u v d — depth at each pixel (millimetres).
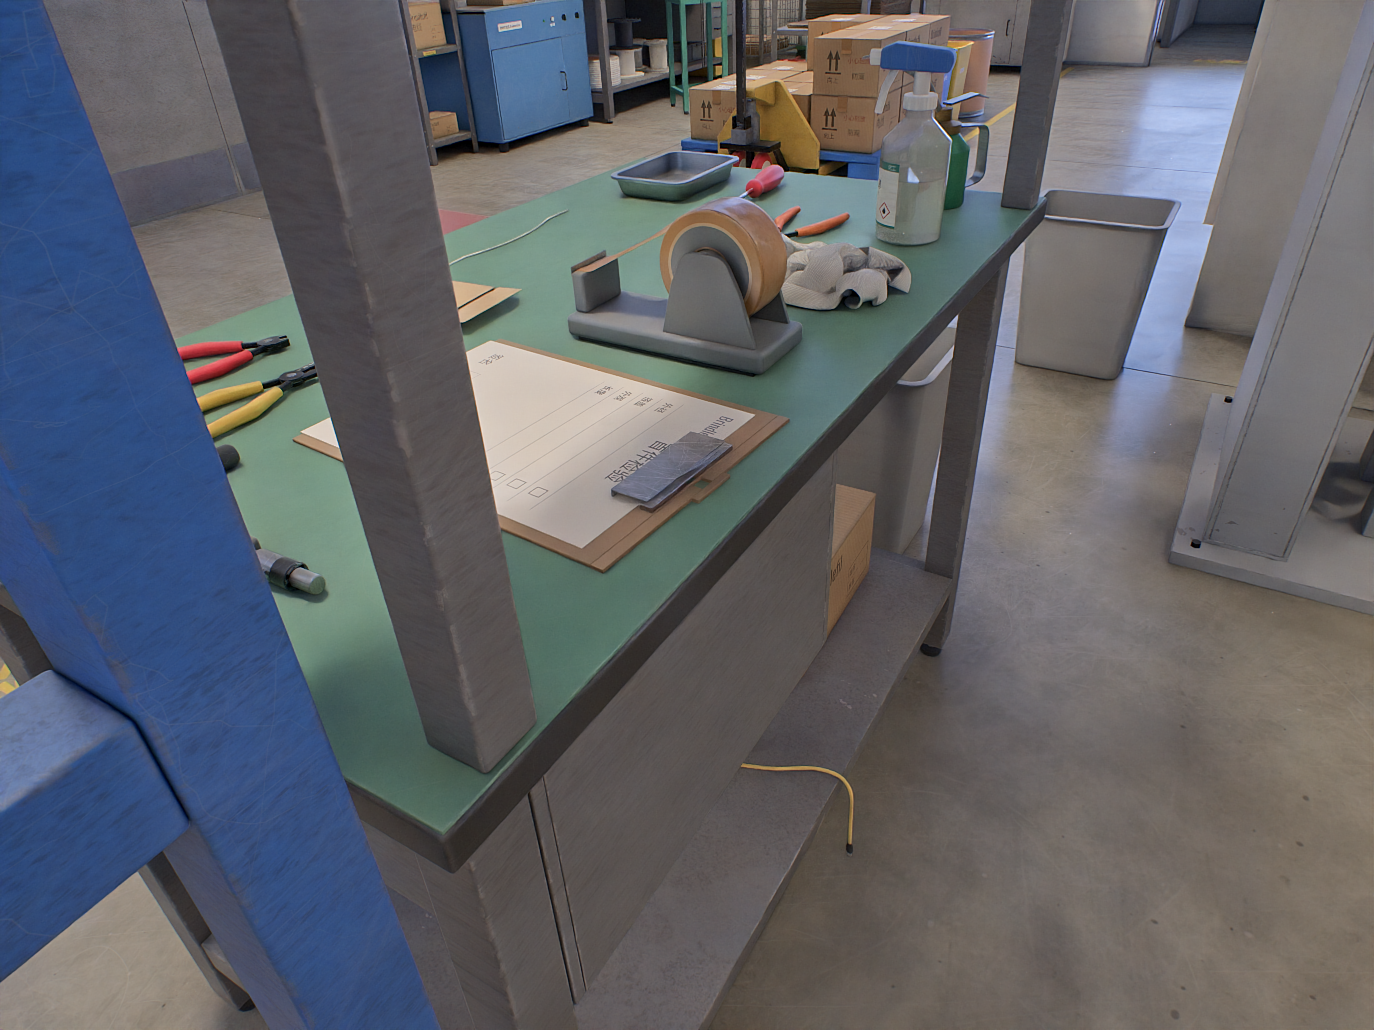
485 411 729
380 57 271
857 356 798
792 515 755
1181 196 3992
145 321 227
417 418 323
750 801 1138
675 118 6001
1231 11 8931
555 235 1142
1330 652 1584
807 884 1247
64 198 204
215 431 709
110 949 1207
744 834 1098
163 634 253
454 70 5171
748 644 744
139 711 254
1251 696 1505
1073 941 1164
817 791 1147
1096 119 5440
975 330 1262
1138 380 2499
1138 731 1451
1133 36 6946
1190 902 1202
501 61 5073
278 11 247
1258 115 2445
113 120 4042
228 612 270
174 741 265
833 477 822
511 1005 553
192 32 4233
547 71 5408
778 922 1202
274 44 254
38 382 209
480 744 410
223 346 850
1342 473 2009
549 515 597
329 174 269
